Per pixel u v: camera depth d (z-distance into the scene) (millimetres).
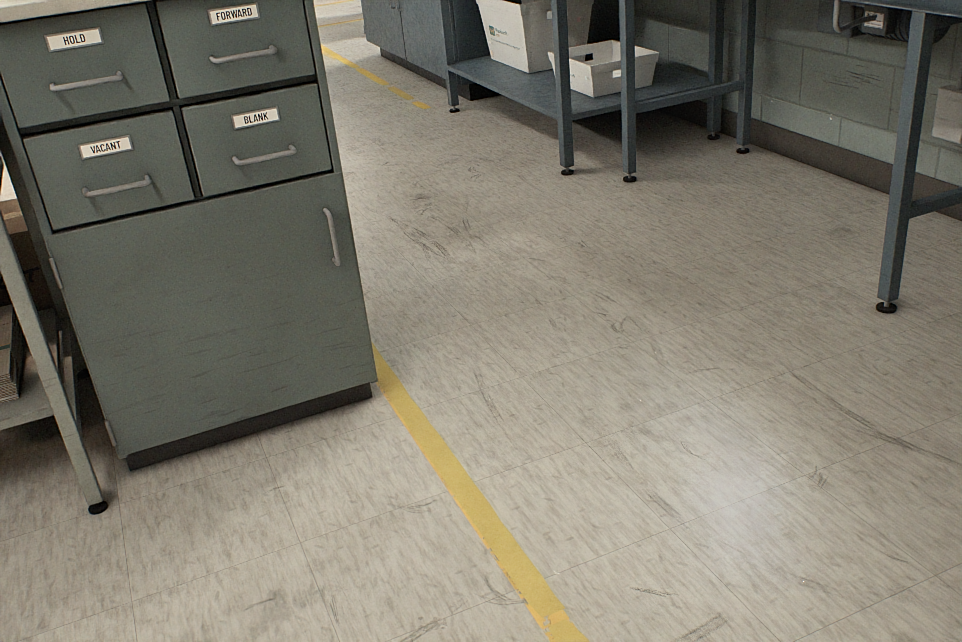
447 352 2286
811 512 1649
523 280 2612
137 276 1759
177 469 1950
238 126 1722
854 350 2118
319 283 1918
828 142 3109
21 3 1495
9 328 2048
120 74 1579
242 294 1859
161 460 1979
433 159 3682
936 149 2708
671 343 2223
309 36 1719
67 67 1569
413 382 2174
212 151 1723
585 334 2302
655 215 2948
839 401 1944
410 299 2571
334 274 1924
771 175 3169
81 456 1780
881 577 1497
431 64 4604
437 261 2786
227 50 1663
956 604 1433
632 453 1851
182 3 1602
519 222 3003
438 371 2209
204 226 1773
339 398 2098
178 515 1811
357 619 1522
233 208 1782
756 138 3444
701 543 1605
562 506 1727
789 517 1643
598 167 3410
